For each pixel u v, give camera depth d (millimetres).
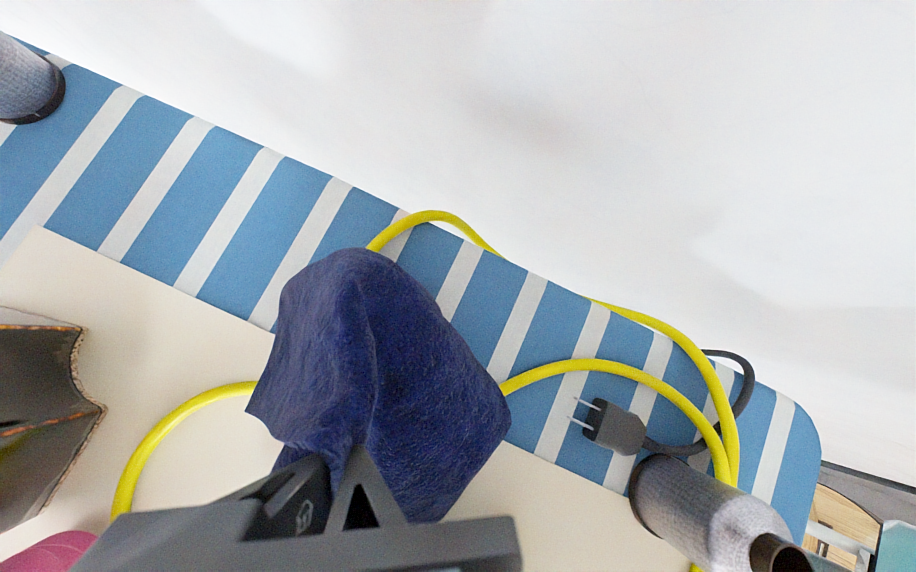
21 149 196
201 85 354
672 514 171
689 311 344
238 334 193
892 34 95
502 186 273
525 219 312
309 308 154
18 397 151
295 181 210
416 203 402
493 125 208
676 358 220
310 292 157
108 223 195
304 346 152
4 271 185
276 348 182
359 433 118
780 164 148
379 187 407
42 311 184
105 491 175
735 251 219
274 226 205
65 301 186
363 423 120
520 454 200
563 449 205
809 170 144
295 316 169
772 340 321
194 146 207
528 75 162
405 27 168
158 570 59
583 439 207
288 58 238
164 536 64
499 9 138
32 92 190
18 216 191
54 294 186
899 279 179
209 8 224
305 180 211
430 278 211
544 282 220
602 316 219
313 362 140
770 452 218
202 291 196
